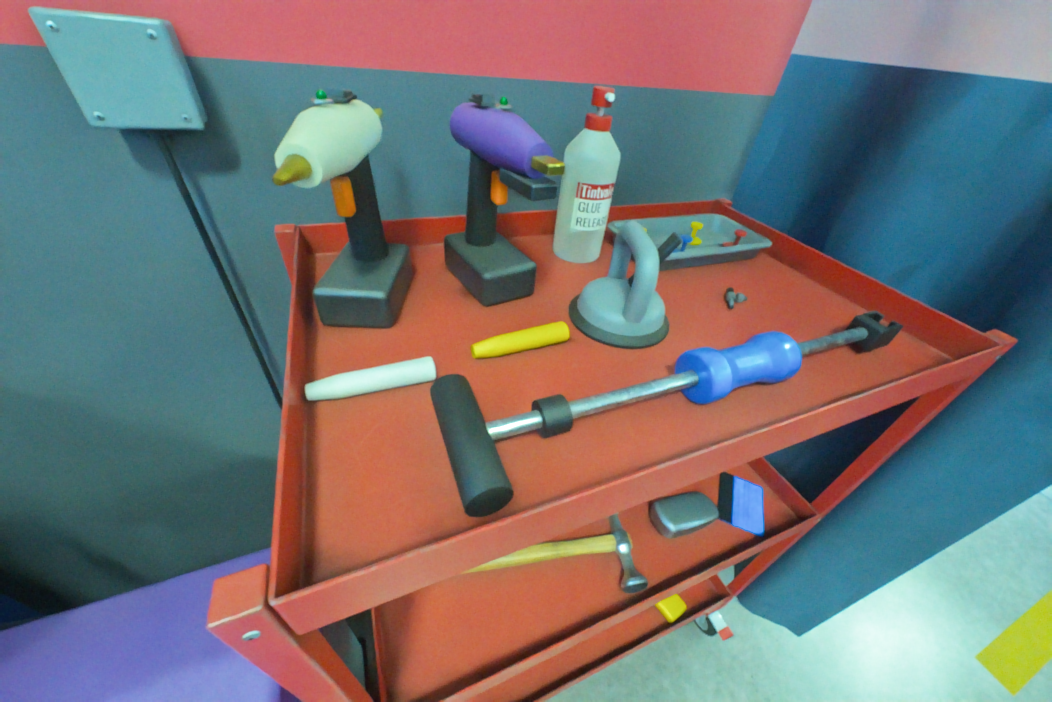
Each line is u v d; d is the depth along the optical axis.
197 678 0.349
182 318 0.545
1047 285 0.420
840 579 0.717
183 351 0.572
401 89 0.482
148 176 0.442
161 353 0.562
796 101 0.634
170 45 0.362
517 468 0.292
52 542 0.684
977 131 0.453
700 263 0.584
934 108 0.467
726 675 0.905
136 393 0.583
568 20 0.506
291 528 0.226
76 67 0.348
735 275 0.577
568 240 0.543
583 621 0.531
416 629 0.507
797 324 0.487
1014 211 0.465
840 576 0.713
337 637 0.607
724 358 0.340
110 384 0.561
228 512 0.800
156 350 0.557
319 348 0.373
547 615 0.532
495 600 0.540
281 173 0.249
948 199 0.493
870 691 0.907
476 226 0.456
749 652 0.944
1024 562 1.187
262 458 0.749
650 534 0.633
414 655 0.486
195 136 0.436
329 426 0.306
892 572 0.655
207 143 0.444
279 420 0.711
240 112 0.439
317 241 0.501
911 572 1.132
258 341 0.607
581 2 0.499
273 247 0.535
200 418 0.648
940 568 1.149
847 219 0.570
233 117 0.439
